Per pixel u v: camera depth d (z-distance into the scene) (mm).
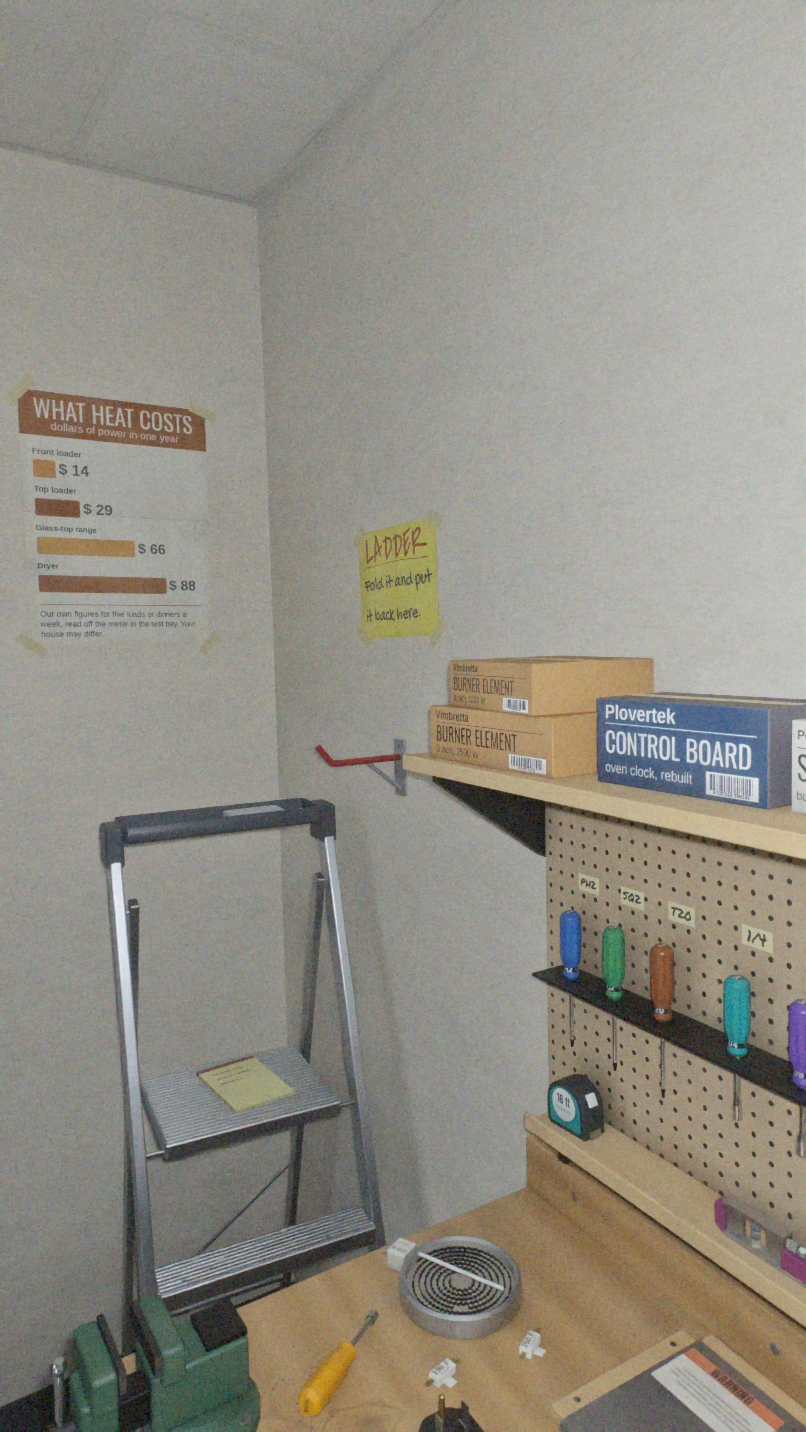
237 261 2326
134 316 2207
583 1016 1460
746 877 1181
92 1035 2257
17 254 2074
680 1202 1237
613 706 1102
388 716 1957
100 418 2180
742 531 1182
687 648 1268
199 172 2170
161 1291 1685
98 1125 2279
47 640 2149
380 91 1830
